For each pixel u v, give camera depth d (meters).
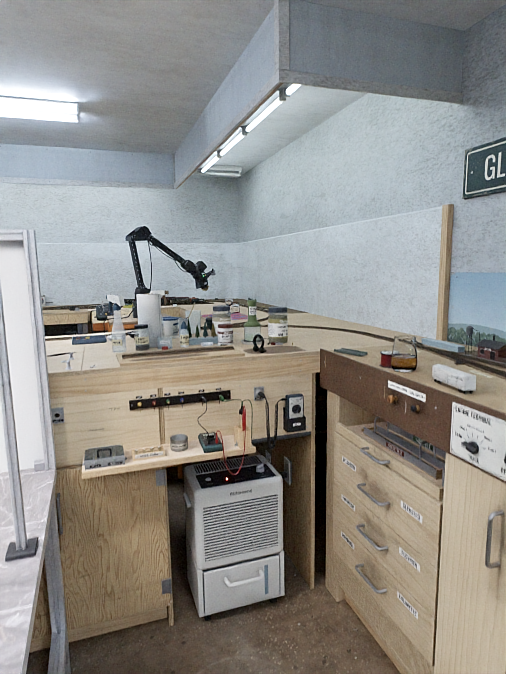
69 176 3.507
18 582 0.920
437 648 1.292
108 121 2.874
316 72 1.651
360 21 1.676
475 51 1.778
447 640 1.250
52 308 3.932
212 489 1.719
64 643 1.447
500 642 1.075
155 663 1.628
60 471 1.558
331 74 1.670
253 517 1.785
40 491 1.296
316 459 3.045
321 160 3.013
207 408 1.713
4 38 1.825
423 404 1.255
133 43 1.883
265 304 4.079
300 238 3.347
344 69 1.683
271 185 3.875
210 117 2.555
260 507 1.789
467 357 1.617
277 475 1.814
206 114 2.636
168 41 1.871
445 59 1.811
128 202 4.452
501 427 1.004
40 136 3.173
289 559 2.193
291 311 3.418
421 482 1.316
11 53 1.952
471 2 1.626
